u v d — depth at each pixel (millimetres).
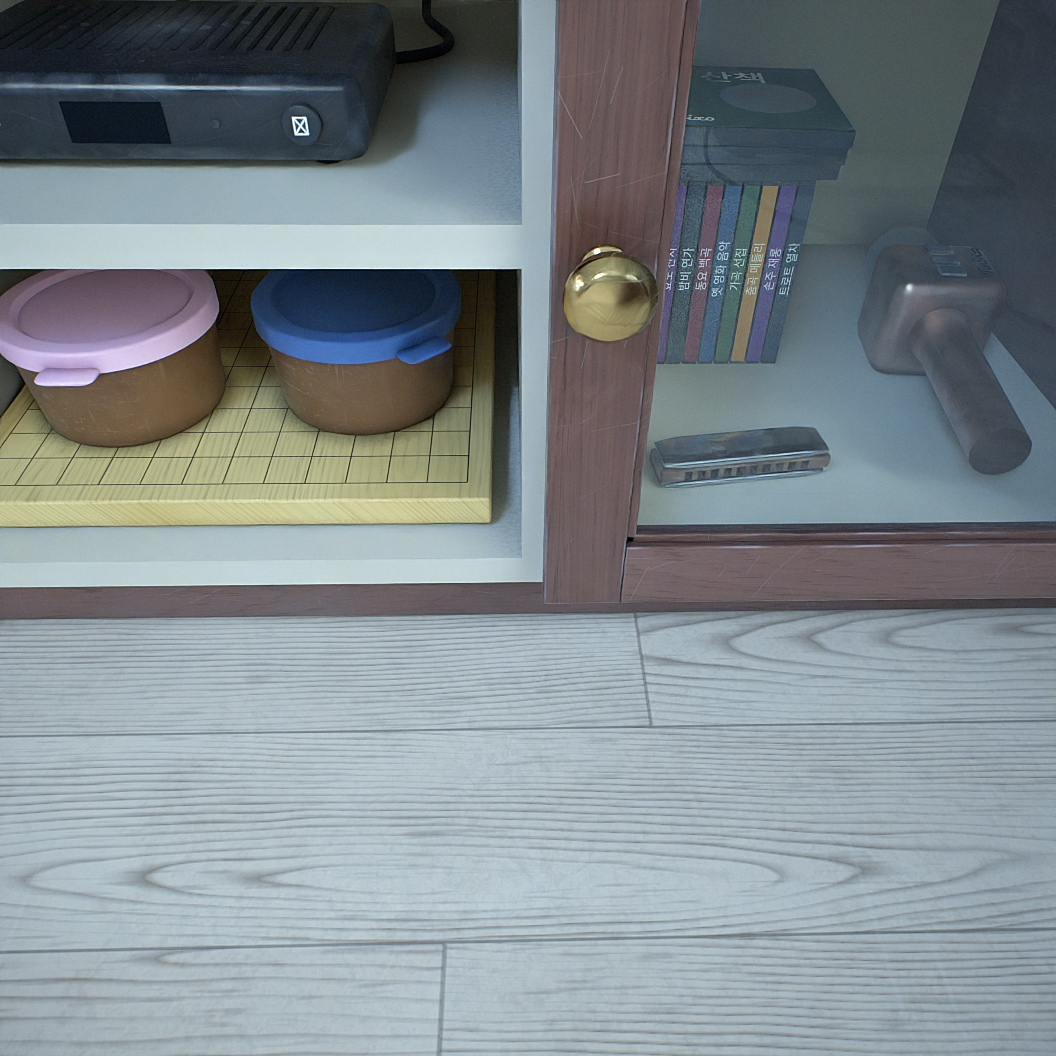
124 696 481
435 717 474
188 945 383
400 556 455
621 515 412
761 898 402
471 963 379
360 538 465
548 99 304
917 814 435
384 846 419
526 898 401
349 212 341
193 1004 366
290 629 519
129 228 331
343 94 348
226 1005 365
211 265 342
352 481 465
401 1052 353
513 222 336
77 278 498
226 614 522
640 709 480
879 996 372
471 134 409
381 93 404
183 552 455
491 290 628
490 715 475
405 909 396
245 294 618
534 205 329
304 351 450
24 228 330
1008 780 450
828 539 432
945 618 533
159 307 475
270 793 439
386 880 406
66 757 452
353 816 430
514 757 456
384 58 415
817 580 446
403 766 451
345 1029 359
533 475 418
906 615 534
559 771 450
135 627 519
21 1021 360
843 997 371
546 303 357
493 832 425
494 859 415
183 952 381
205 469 471
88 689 485
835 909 399
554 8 285
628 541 429
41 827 423
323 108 351
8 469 469
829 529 432
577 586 444
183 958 379
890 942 388
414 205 347
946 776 451
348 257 341
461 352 564
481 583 510
